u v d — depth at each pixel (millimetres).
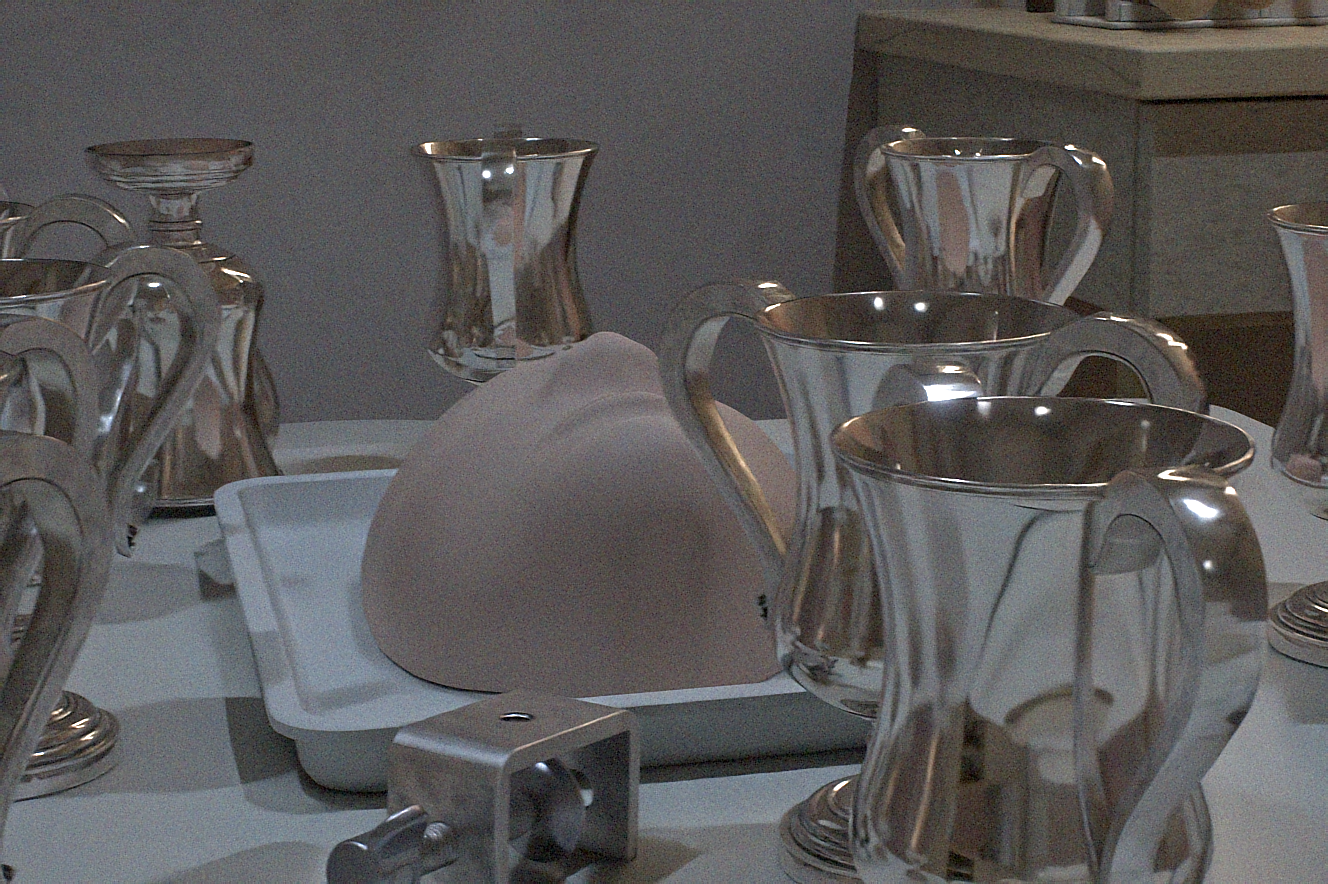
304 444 1352
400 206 1552
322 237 1545
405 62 1534
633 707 599
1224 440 416
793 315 548
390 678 682
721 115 1587
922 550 392
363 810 588
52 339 519
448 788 519
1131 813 378
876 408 465
